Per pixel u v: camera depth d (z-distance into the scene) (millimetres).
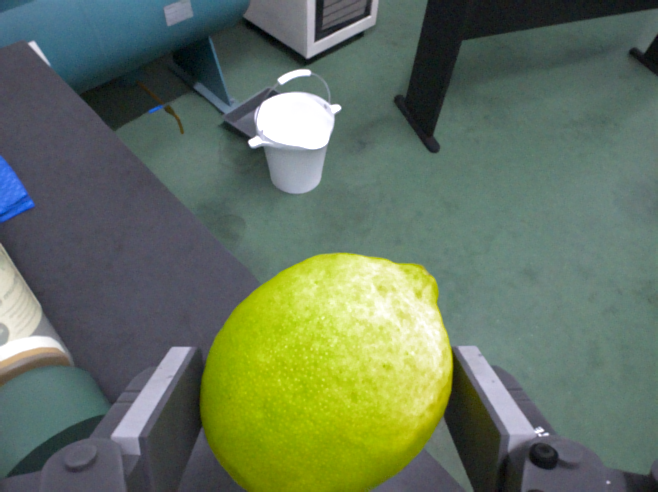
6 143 371
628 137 1701
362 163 1552
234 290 302
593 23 2190
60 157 365
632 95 1860
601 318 1248
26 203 335
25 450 188
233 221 1385
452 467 1014
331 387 85
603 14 1588
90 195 343
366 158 1567
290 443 86
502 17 1433
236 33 1981
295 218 1402
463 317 1233
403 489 238
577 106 1795
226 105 1663
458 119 1710
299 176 1381
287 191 1456
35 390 204
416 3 2206
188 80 1740
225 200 1431
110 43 1191
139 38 1244
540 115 1749
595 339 1211
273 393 87
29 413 196
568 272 1332
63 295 294
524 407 93
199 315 290
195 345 279
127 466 76
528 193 1508
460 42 1292
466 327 1216
